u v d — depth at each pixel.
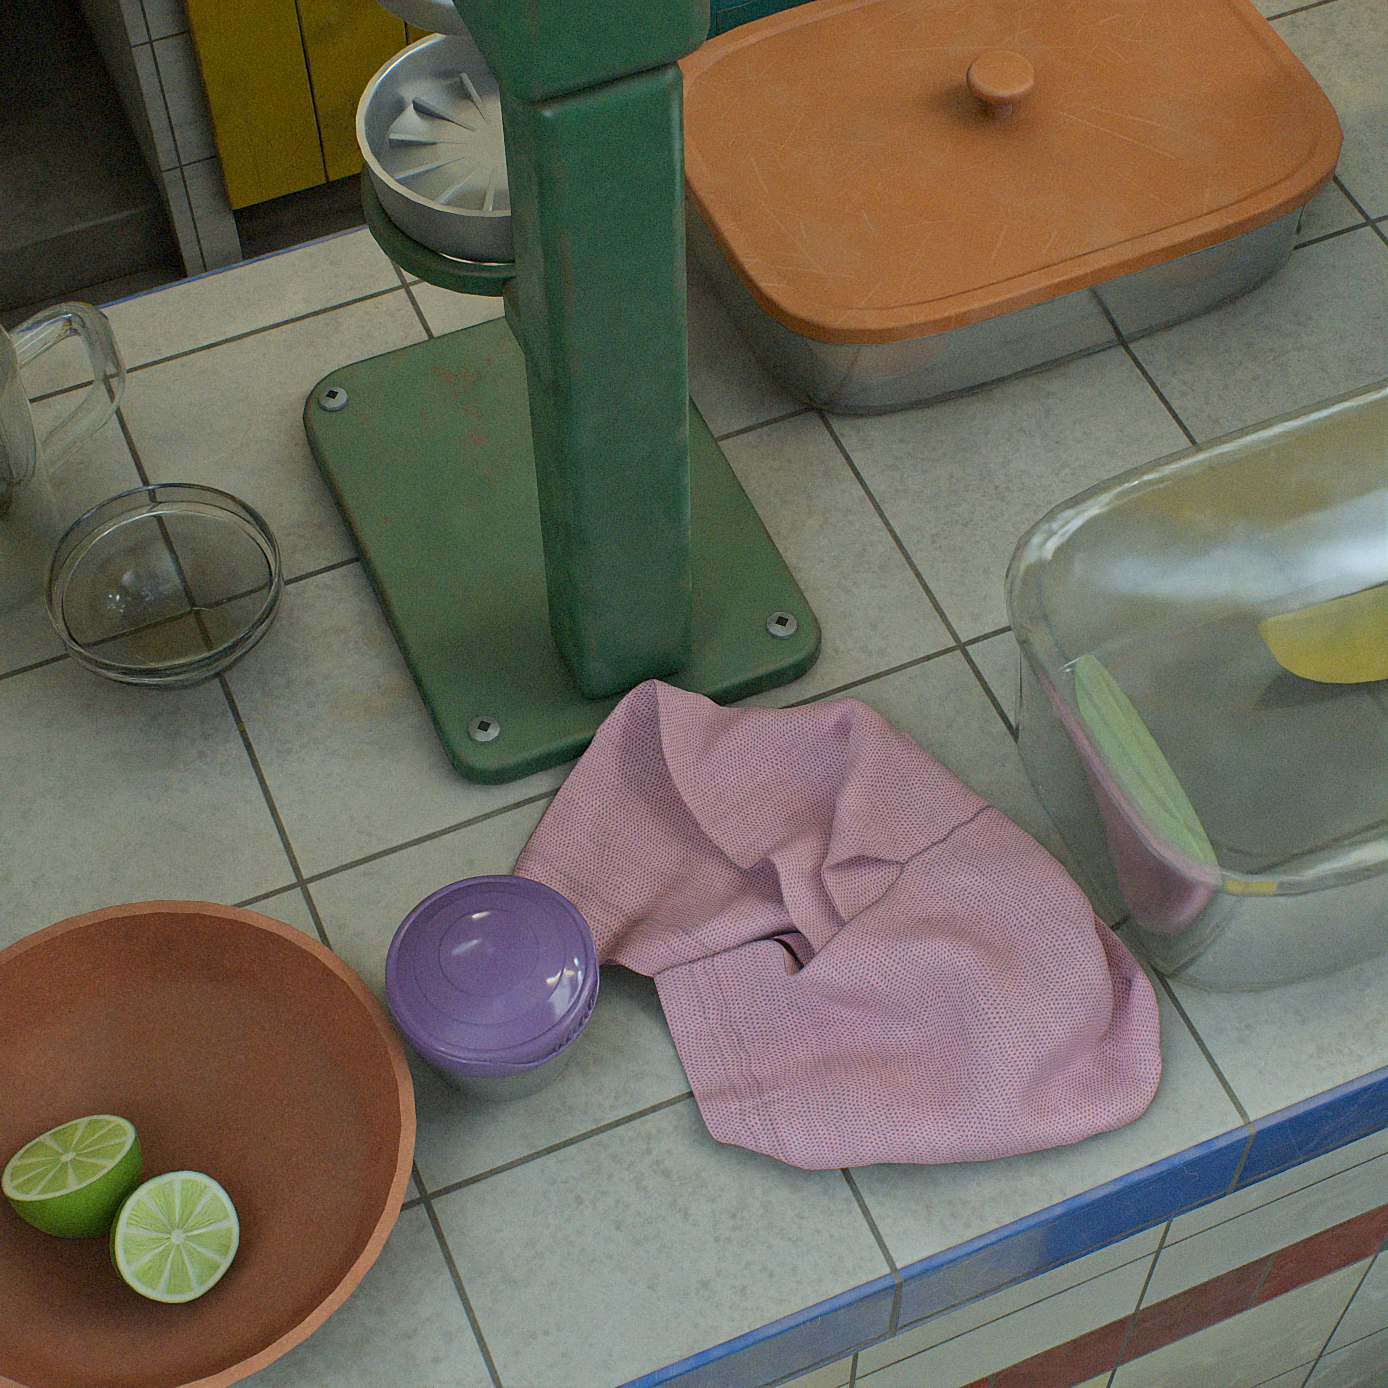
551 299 0.848
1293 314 1.192
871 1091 0.938
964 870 0.984
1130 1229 0.984
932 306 1.099
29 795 1.043
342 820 1.035
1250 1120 0.955
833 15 1.212
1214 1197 0.995
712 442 1.129
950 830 1.004
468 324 1.193
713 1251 0.926
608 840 1.025
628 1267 0.923
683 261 0.856
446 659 1.061
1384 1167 1.146
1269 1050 0.971
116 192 2.437
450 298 1.203
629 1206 0.937
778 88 1.179
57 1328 0.897
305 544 1.118
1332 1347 1.378
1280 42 1.195
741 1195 0.939
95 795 1.043
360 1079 0.938
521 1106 0.960
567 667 1.058
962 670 1.075
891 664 1.078
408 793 1.042
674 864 1.018
